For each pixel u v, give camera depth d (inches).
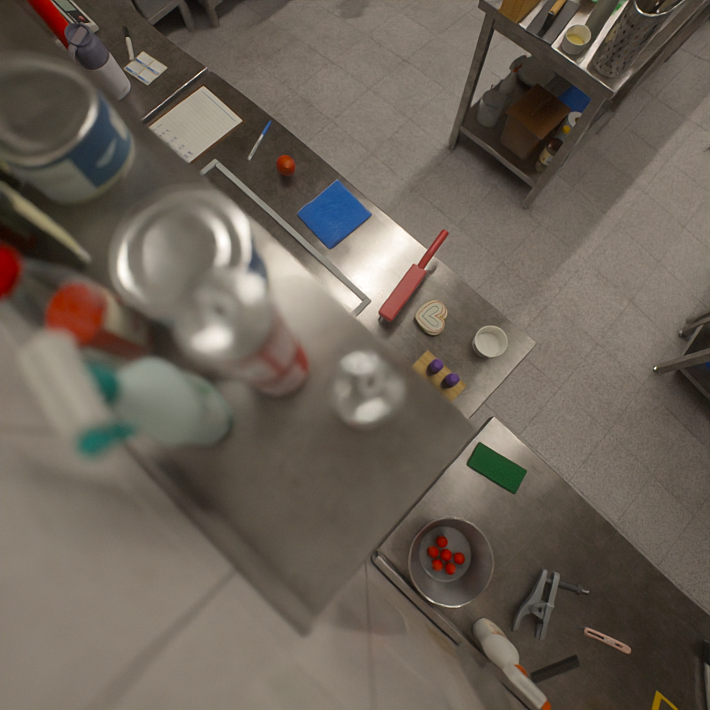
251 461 19.97
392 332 46.26
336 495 19.65
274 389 18.09
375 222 48.75
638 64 53.54
